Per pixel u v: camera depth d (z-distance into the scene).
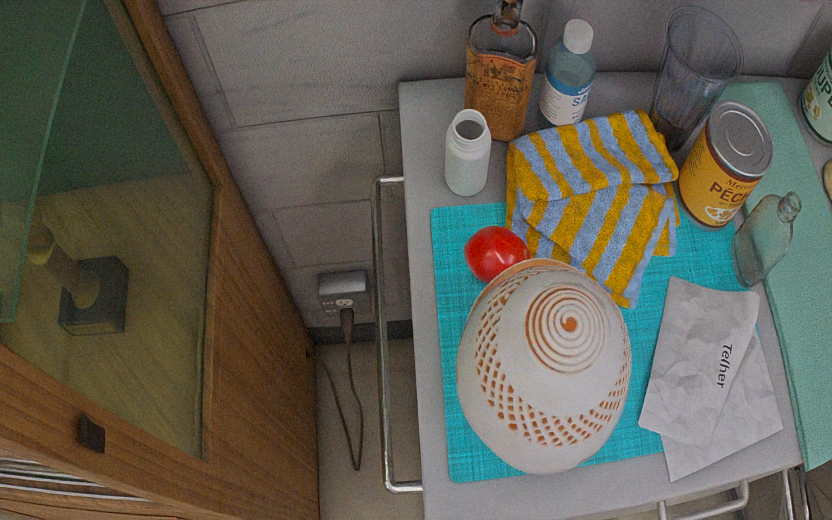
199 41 0.640
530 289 0.425
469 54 0.594
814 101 0.661
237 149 0.822
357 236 1.064
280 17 0.627
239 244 0.883
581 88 0.610
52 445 0.349
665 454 0.554
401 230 1.058
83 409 0.400
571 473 0.556
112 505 0.658
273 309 1.080
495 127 0.668
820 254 0.616
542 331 0.399
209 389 0.710
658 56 0.709
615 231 0.619
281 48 0.668
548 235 0.611
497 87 0.612
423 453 0.570
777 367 0.580
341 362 1.493
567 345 0.392
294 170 0.879
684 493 0.542
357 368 1.487
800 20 0.635
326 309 1.214
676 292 0.608
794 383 0.562
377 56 0.695
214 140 0.780
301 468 1.206
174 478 0.561
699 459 0.547
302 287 1.229
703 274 0.622
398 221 1.030
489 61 0.582
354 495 1.375
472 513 0.547
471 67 0.605
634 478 0.550
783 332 0.583
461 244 0.644
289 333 1.206
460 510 0.549
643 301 0.614
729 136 0.558
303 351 1.343
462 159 0.607
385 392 0.707
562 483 0.553
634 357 0.592
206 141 0.746
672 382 0.563
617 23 0.661
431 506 0.551
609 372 0.402
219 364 0.748
